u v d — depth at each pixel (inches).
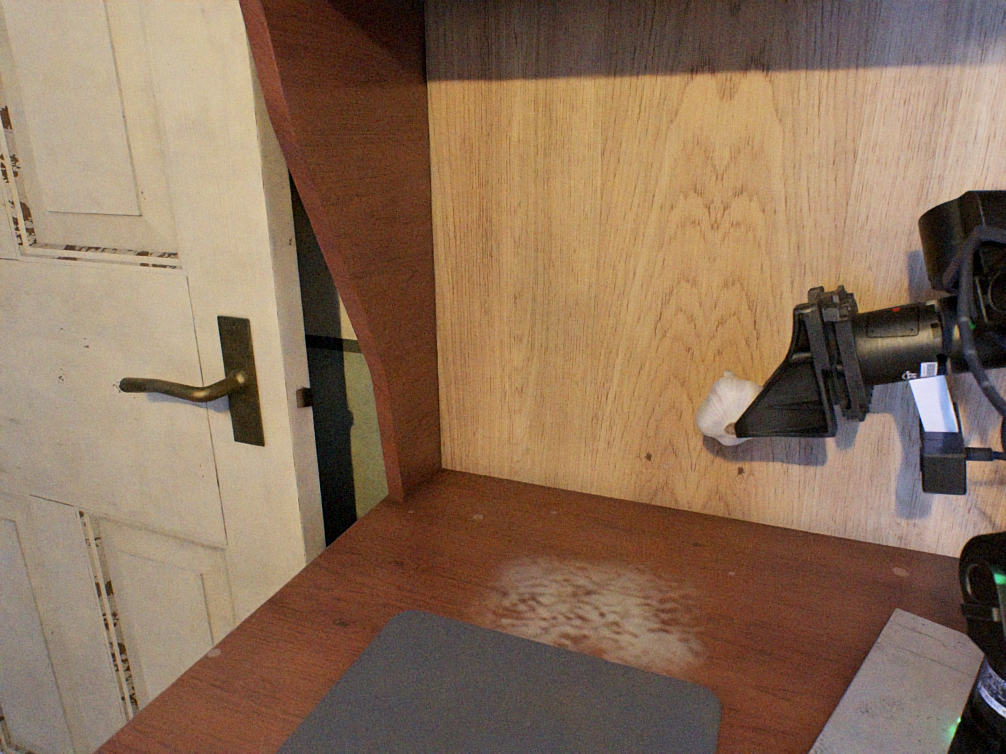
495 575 26.41
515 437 33.02
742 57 24.93
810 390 21.11
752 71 24.95
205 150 26.87
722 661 22.04
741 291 27.36
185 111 26.67
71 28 27.77
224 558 34.53
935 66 23.02
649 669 21.71
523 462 33.28
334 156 23.94
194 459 32.37
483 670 21.45
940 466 18.96
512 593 25.36
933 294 25.04
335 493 39.68
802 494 28.94
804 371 21.05
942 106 23.28
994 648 17.23
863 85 23.89
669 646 22.70
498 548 28.15
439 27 28.46
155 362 31.41
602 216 28.41
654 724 19.46
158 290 30.01
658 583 25.92
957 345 19.17
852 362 20.26
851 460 27.82
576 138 27.85
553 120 27.95
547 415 32.06
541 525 29.82
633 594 25.29
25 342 34.40
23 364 34.98
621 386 30.34
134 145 28.56
